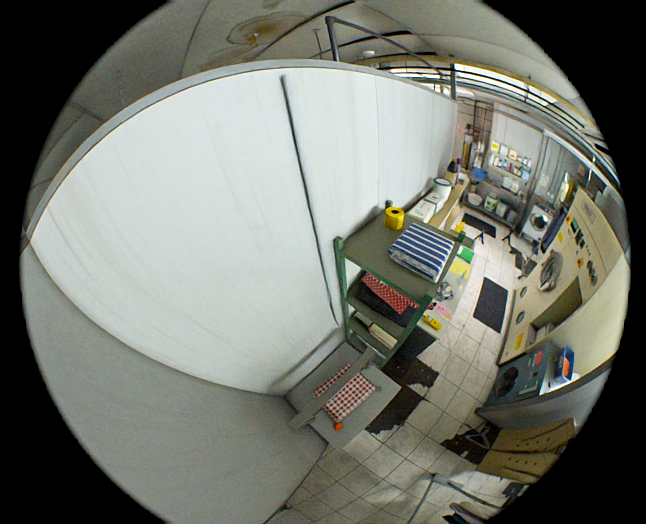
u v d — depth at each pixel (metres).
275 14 0.246
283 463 0.361
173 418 0.209
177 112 0.157
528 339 1.032
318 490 0.855
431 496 0.521
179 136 0.184
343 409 0.941
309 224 0.496
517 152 1.995
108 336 0.180
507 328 1.601
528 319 1.200
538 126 1.138
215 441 0.255
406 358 1.787
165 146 0.176
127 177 0.150
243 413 0.497
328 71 0.271
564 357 0.413
